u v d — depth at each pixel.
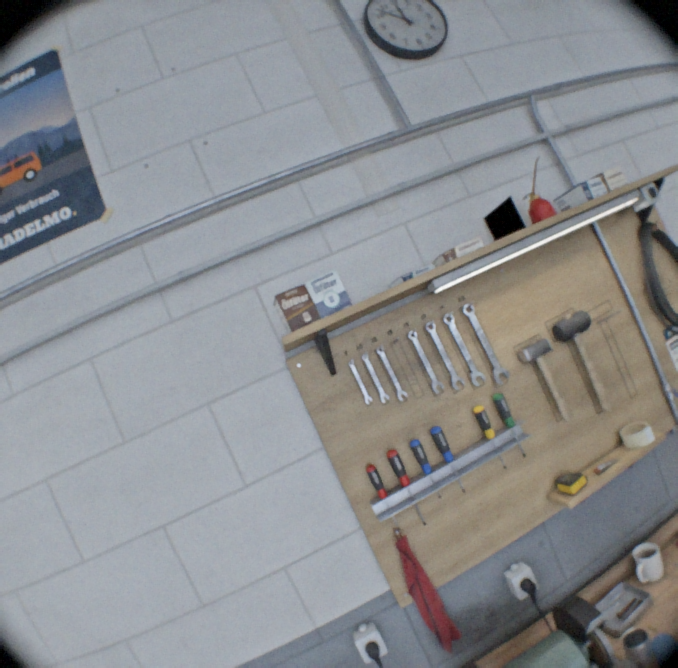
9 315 1.017
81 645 0.948
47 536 0.972
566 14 1.403
